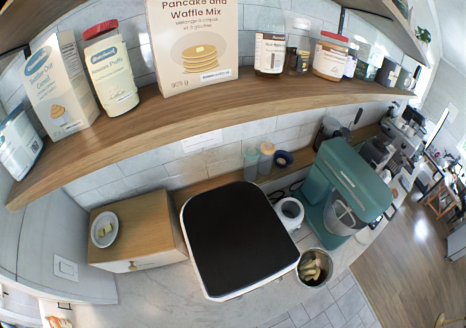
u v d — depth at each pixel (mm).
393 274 1014
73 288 228
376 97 367
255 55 280
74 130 209
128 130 199
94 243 388
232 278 298
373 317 756
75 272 276
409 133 648
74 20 115
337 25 362
